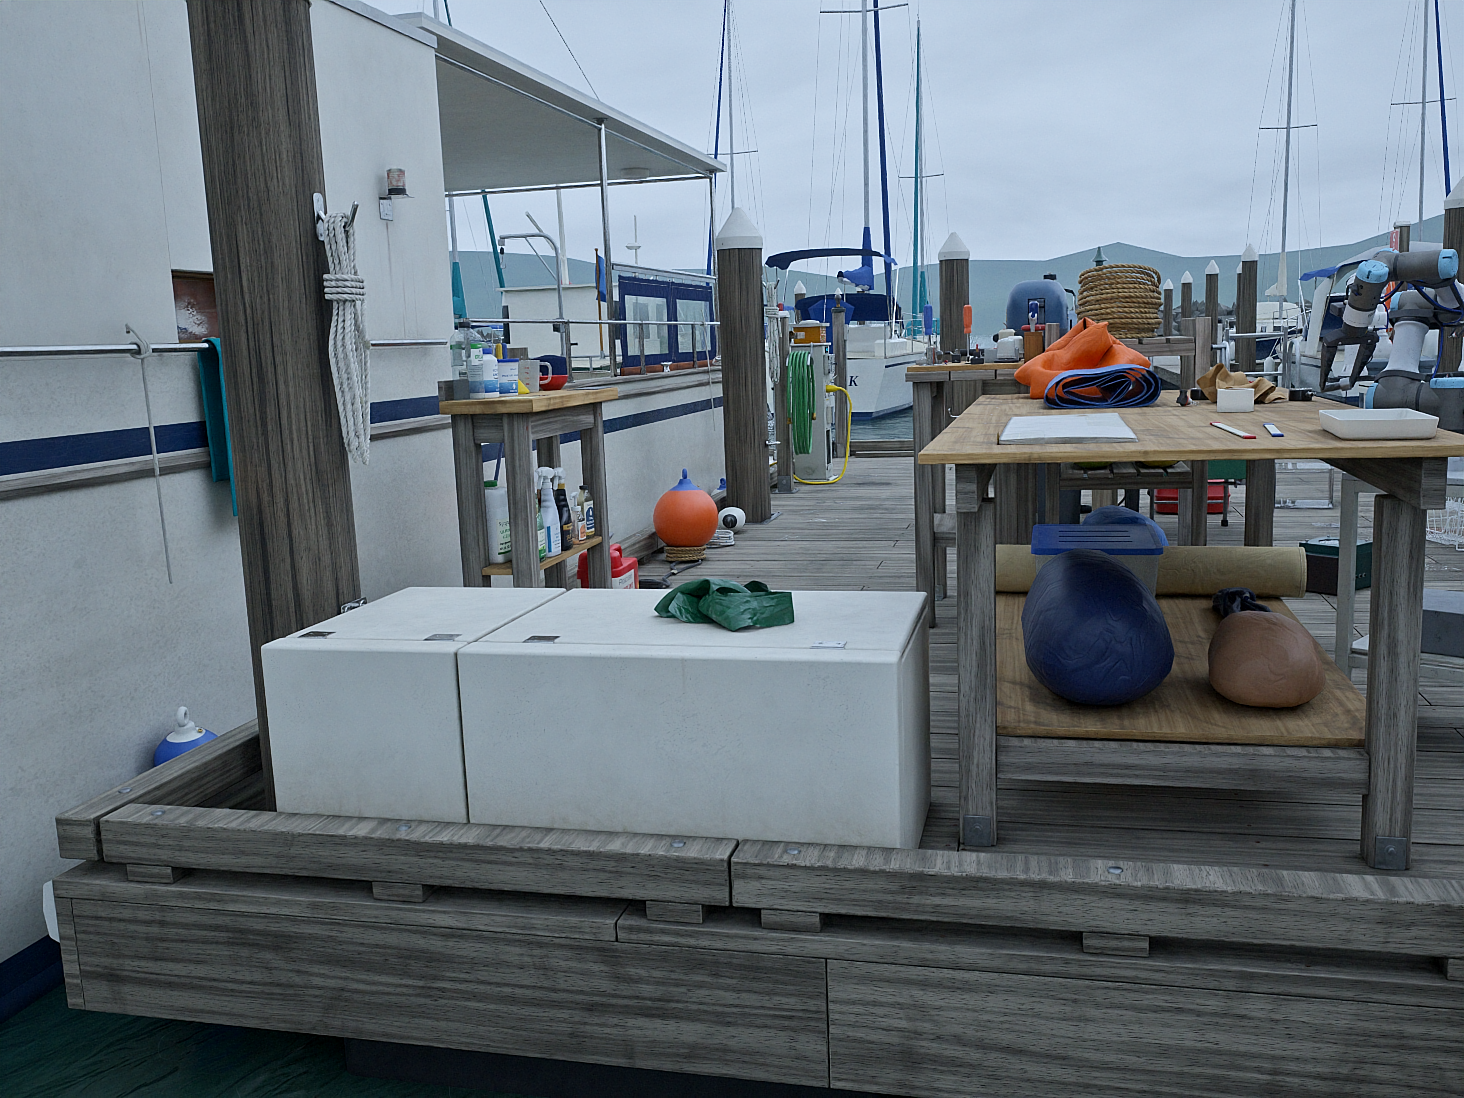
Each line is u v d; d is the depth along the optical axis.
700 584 2.488
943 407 4.689
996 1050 2.083
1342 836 2.456
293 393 2.723
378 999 2.356
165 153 3.229
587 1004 2.252
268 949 2.397
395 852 2.310
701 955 2.183
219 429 3.394
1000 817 2.619
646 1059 2.242
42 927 2.867
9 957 2.783
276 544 2.761
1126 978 2.012
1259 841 2.445
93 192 2.987
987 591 2.395
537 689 2.292
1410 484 2.122
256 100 2.622
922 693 2.539
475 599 2.782
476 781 2.352
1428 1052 1.919
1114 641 2.486
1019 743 2.447
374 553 4.216
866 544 6.114
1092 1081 2.053
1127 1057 2.032
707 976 2.187
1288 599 4.556
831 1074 2.161
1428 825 2.492
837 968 2.127
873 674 2.138
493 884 2.272
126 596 3.089
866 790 2.174
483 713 2.326
